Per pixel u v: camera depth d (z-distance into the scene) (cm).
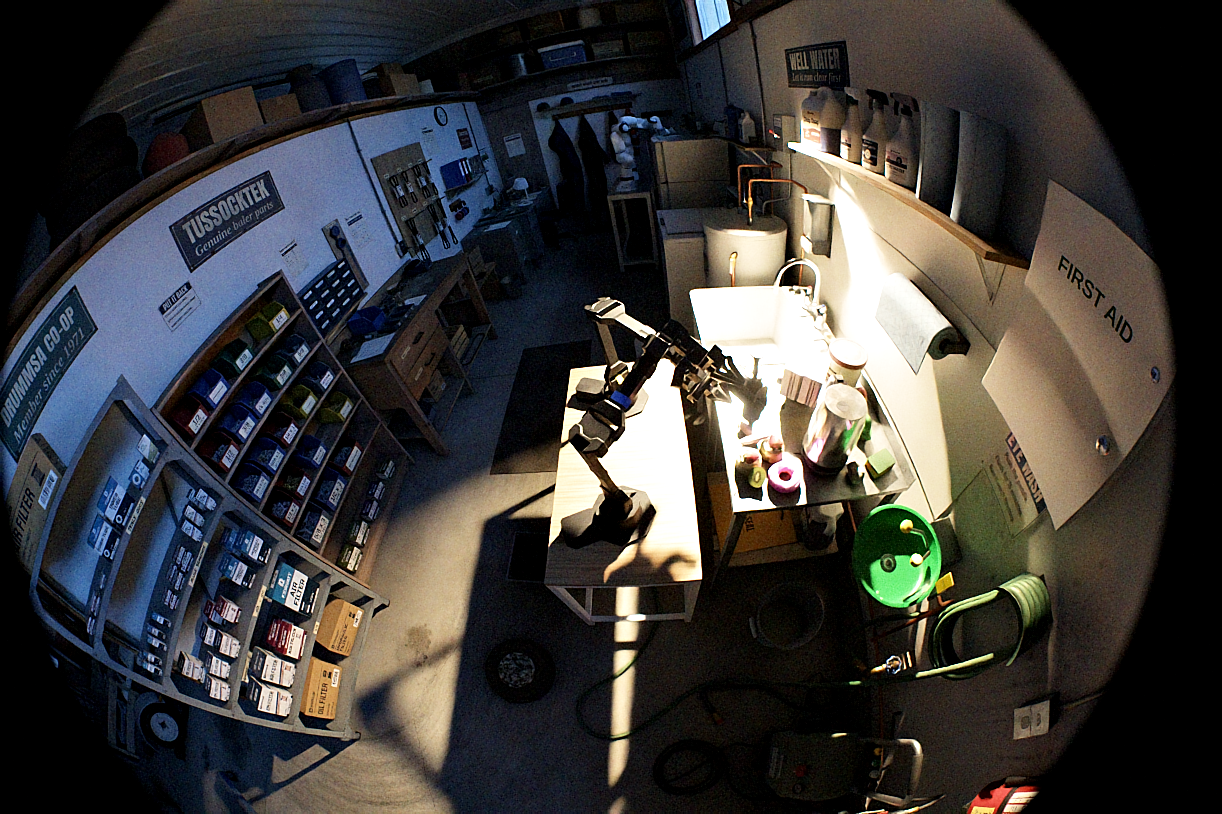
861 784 44.3
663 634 147.0
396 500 229.9
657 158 249.6
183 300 93.7
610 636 151.1
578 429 85.0
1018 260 31.4
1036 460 29.1
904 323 74.0
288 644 105.0
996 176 27.4
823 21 59.7
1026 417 32.2
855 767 53.4
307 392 165.3
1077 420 18.8
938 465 74.8
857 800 54.6
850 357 104.9
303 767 94.6
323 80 147.4
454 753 114.6
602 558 107.5
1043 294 23.9
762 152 182.1
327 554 182.3
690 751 105.0
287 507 144.2
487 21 284.8
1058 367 23.0
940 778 26.3
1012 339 34.5
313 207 173.1
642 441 135.4
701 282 234.2
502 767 109.3
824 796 49.7
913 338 70.7
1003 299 42.5
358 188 212.4
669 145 239.7
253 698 76.0
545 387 278.6
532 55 331.7
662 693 127.4
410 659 152.3
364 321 209.4
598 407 86.6
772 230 157.2
